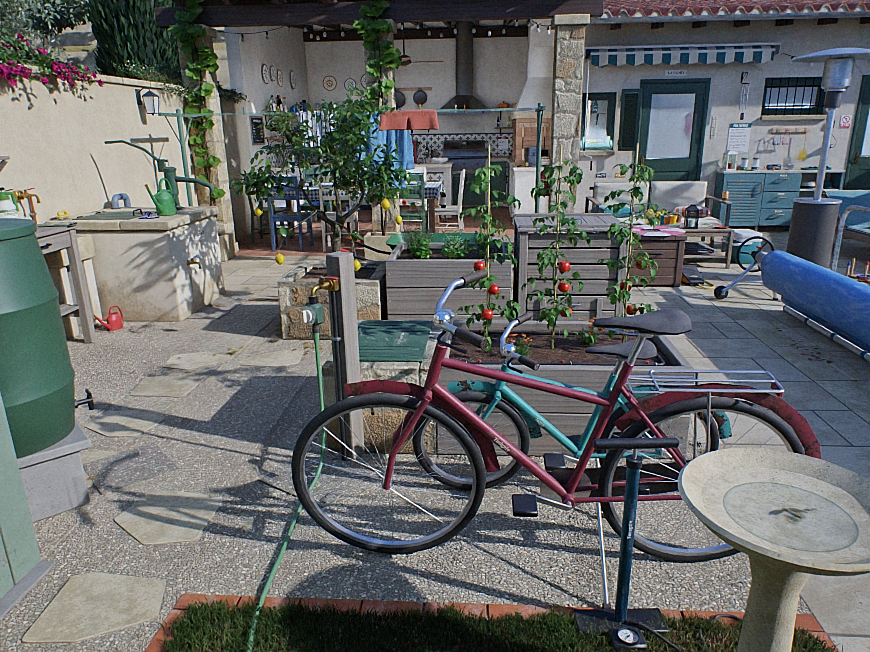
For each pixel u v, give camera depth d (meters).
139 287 5.139
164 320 5.214
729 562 2.252
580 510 2.570
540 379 2.471
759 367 4.045
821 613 2.008
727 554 2.218
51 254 4.605
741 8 8.075
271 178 4.570
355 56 12.332
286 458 3.012
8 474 2.125
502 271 4.455
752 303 5.482
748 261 7.008
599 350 2.391
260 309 5.536
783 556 1.229
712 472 1.576
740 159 9.071
